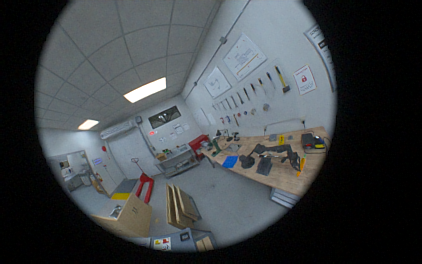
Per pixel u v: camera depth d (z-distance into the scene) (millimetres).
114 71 687
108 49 355
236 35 532
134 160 1707
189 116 3204
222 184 642
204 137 2530
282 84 245
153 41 722
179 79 2191
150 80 1505
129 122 2096
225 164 691
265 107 547
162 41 799
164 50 984
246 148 698
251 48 465
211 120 2031
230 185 502
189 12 451
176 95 3407
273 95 400
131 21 279
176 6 325
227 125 1433
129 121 2108
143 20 353
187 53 1305
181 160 2412
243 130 1042
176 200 308
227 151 987
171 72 1669
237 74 864
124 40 432
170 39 828
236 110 1097
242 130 1067
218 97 1461
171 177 1542
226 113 1363
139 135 2384
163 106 3099
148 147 2258
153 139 2514
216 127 1913
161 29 598
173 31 707
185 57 1399
